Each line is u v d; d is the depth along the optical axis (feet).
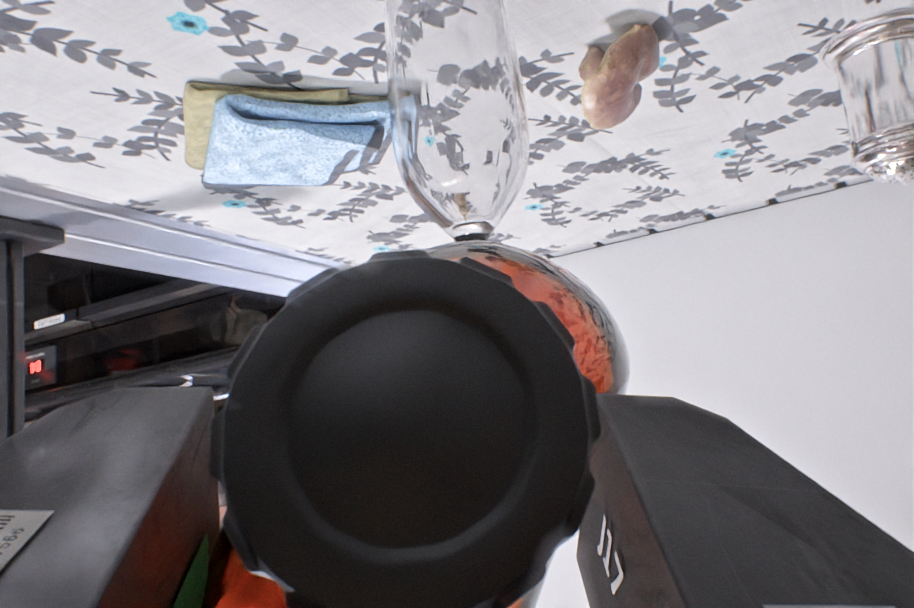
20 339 2.114
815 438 2.592
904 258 2.536
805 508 0.276
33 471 0.273
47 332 5.283
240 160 1.649
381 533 0.208
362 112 1.564
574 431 0.219
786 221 2.706
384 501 0.208
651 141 2.035
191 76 1.484
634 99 1.524
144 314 4.922
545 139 1.940
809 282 2.651
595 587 0.333
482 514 0.211
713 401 2.749
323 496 0.210
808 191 2.635
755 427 2.677
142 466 0.277
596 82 1.433
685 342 2.815
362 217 2.353
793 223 2.695
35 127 1.624
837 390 2.578
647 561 0.263
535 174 2.166
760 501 0.278
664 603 0.246
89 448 0.286
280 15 1.326
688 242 2.850
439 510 0.209
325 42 1.416
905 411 2.489
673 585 0.238
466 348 0.225
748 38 1.585
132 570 0.245
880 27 1.565
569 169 2.159
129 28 1.326
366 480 0.209
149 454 0.283
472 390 0.218
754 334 2.711
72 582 0.226
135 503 0.258
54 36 1.332
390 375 0.217
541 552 0.208
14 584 0.226
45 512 0.252
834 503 0.280
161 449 0.286
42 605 0.219
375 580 0.203
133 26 1.321
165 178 1.925
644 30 1.458
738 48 1.618
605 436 0.321
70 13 1.277
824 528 0.267
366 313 0.229
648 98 1.787
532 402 0.221
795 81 1.803
